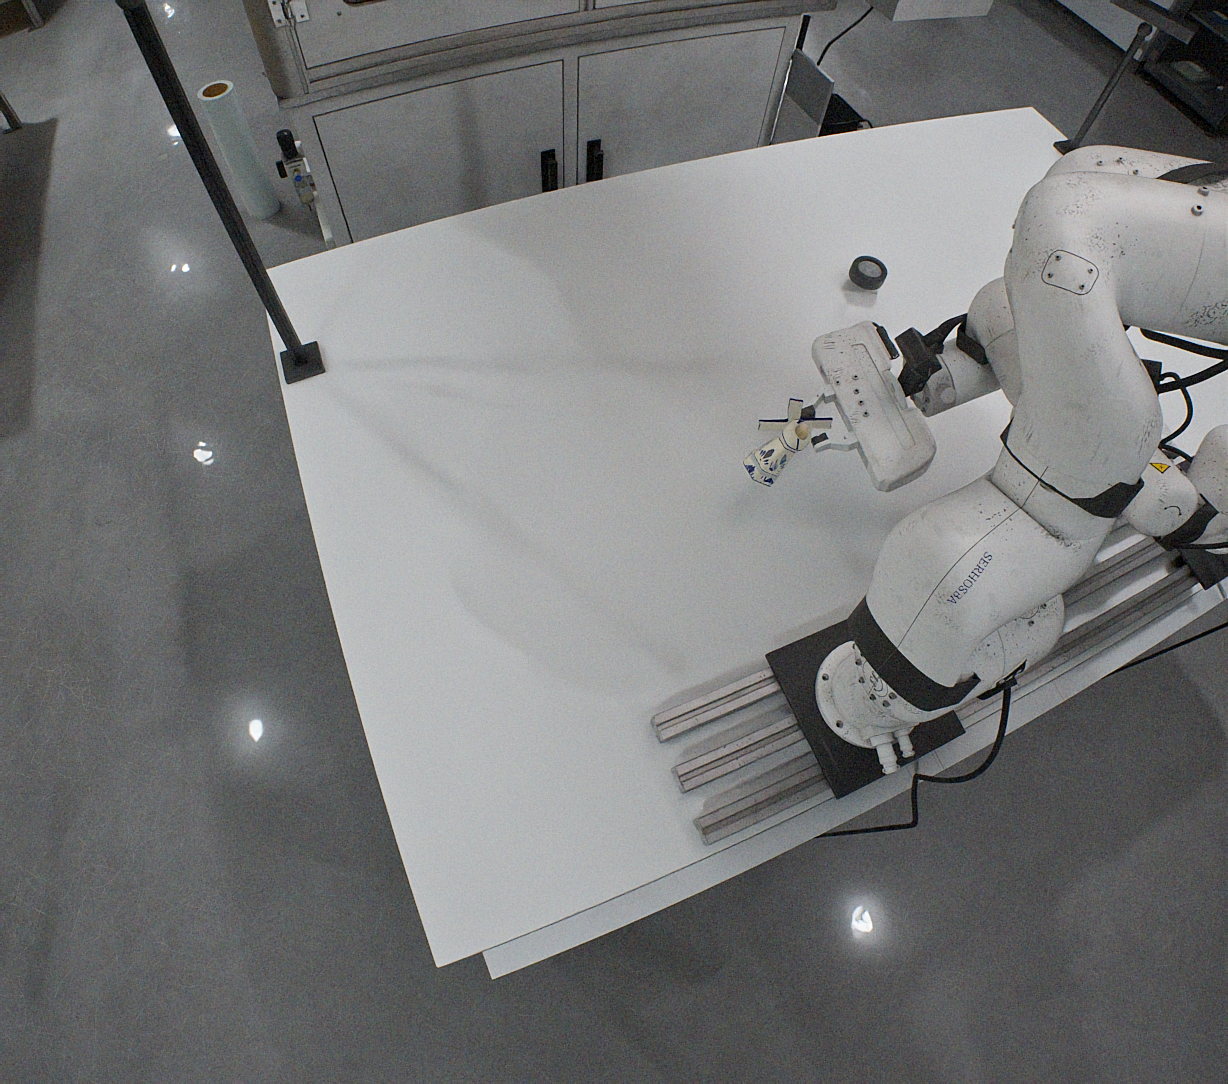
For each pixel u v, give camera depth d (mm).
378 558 871
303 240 2125
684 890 711
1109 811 1400
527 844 726
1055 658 799
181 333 1946
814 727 754
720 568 876
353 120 1220
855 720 728
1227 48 2418
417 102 1240
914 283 1118
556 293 1078
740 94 1497
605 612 847
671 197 1192
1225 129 2754
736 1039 1208
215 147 2363
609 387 998
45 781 1371
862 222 1183
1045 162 1311
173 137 2400
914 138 1316
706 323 1058
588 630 836
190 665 1507
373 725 778
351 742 1447
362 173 1326
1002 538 396
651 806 747
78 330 1953
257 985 1222
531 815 740
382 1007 1218
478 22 1130
